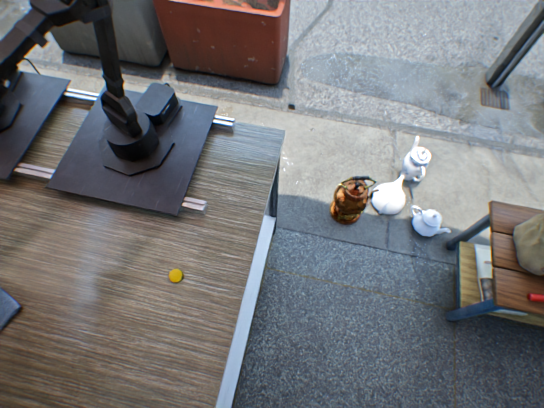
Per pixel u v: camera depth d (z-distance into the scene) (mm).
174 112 1037
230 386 1277
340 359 1528
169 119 1025
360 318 1604
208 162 1014
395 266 1712
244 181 987
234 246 902
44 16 596
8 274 867
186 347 796
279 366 1514
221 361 783
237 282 861
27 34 588
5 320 808
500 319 1606
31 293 847
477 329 1586
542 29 1866
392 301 1638
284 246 1754
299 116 2118
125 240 907
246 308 1398
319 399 1460
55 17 597
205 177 992
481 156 1999
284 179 1924
